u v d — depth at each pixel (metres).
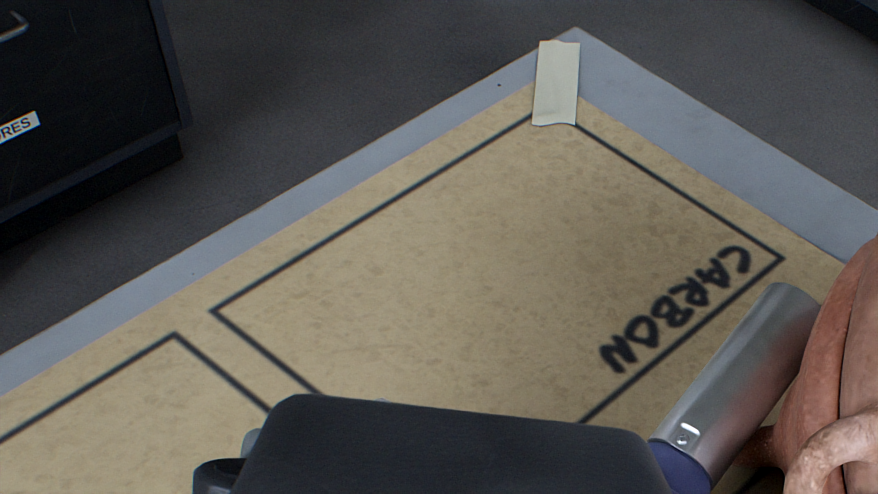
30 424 0.561
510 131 0.721
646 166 0.718
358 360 0.607
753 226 0.700
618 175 0.711
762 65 2.296
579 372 0.621
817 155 2.164
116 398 0.575
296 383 0.594
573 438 0.102
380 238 0.657
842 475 0.461
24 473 0.546
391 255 0.651
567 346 0.630
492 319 0.634
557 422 0.106
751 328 0.543
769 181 0.726
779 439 0.538
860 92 2.287
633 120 0.743
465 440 0.096
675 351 0.637
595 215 0.689
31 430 0.559
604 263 0.668
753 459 0.557
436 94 2.128
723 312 0.658
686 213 0.699
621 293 0.656
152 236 1.853
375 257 0.649
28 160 1.684
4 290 1.757
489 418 0.103
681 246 0.683
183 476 0.555
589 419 0.604
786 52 2.330
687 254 0.680
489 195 0.687
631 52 2.268
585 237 0.678
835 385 0.461
